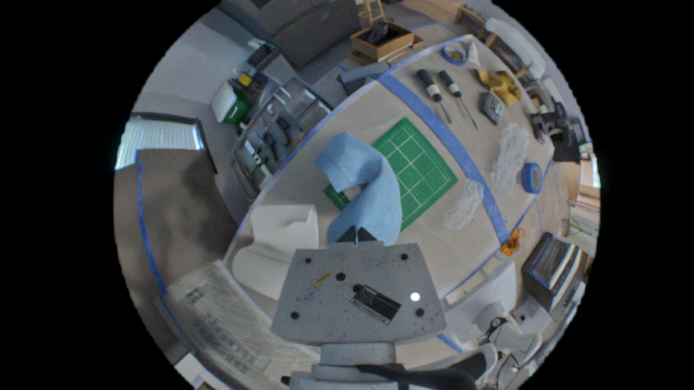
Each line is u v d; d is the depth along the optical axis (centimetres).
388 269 11.7
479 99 29.3
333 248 14.3
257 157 63.4
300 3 30.8
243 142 64.9
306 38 76.3
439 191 36.2
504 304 37.9
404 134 35.3
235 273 35.5
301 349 52.7
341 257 13.2
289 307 8.9
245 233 48.2
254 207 45.2
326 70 116.8
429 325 7.1
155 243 20.3
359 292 10.1
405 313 8.3
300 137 60.0
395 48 88.9
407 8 74.8
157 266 16.9
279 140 61.9
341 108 36.5
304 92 55.6
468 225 36.3
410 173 36.7
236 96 103.3
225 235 66.7
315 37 80.3
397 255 12.9
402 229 39.1
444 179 35.5
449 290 39.8
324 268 12.2
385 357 5.7
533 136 25.5
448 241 37.9
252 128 63.2
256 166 64.9
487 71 25.2
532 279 82.8
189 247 40.5
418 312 8.0
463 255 37.7
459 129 32.7
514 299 36.6
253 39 68.2
